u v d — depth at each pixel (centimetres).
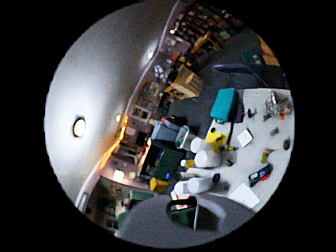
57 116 28.2
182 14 87.5
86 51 33.4
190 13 73.8
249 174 18.0
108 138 289.2
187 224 12.4
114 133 364.5
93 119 140.0
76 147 82.3
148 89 470.3
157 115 520.1
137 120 491.4
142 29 105.1
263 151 16.1
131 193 192.5
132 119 481.4
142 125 505.8
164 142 201.3
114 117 295.2
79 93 66.7
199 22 110.4
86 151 124.2
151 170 169.5
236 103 36.7
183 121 234.9
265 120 18.1
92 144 155.6
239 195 16.0
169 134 201.1
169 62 467.2
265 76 43.7
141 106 465.3
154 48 313.4
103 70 102.3
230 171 27.9
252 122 25.7
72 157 65.4
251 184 13.7
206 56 255.2
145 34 138.8
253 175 15.1
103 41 48.1
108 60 97.2
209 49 232.0
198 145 157.1
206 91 194.7
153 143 163.4
